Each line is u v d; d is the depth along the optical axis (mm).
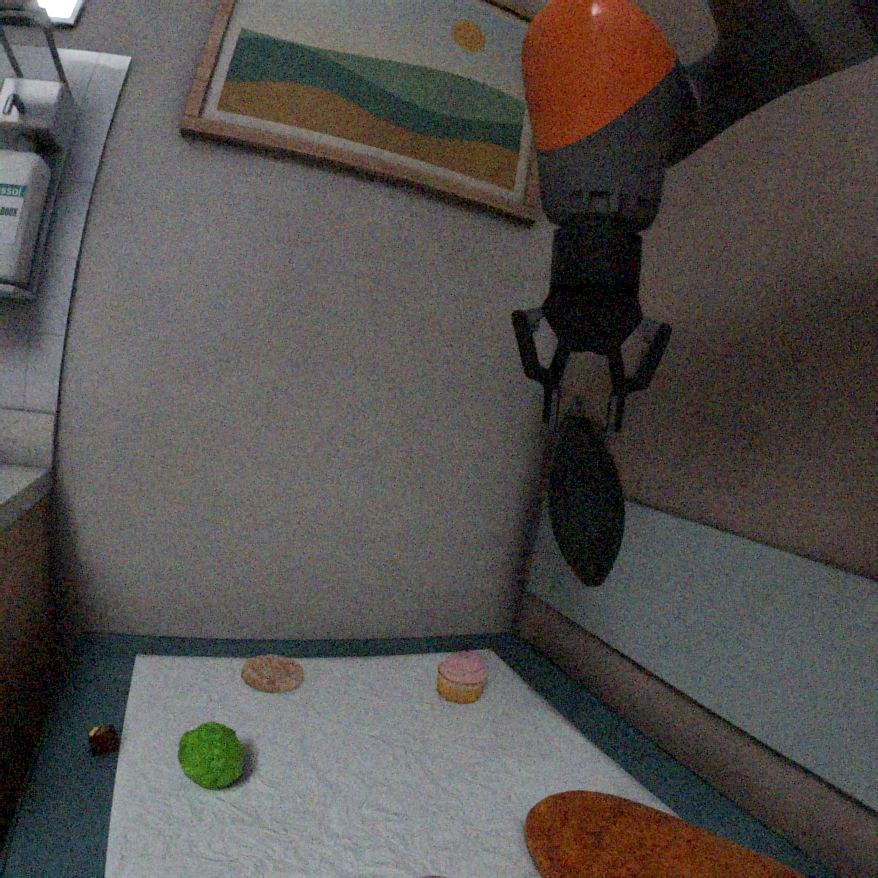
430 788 440
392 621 822
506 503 875
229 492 696
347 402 746
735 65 300
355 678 624
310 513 746
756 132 529
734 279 567
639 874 287
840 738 374
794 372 490
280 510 728
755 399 534
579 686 683
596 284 393
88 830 294
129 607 656
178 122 591
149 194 595
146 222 600
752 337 542
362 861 338
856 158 413
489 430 843
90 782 344
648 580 637
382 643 734
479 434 836
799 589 449
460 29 712
